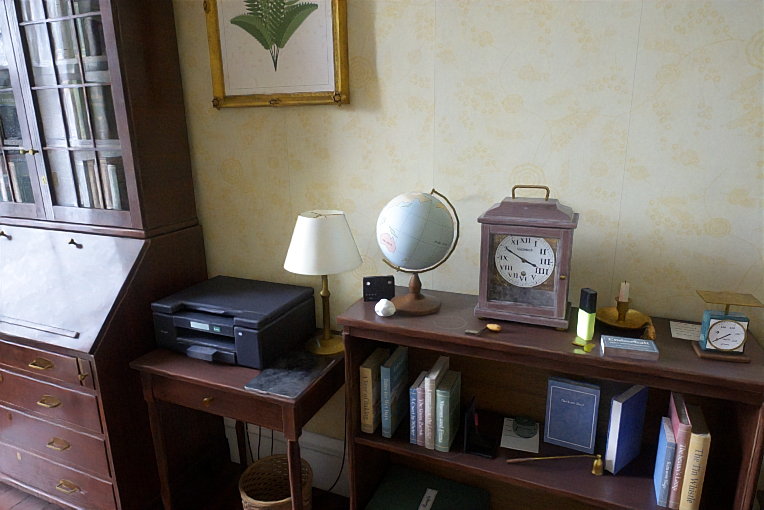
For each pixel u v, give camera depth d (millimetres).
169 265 1786
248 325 1474
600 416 1468
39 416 1748
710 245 1289
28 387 1725
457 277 1588
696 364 1089
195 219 1898
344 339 1399
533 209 1240
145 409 1742
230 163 1834
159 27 1683
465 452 1405
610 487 1271
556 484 1285
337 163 1660
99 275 1671
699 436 1128
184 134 1824
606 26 1263
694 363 1094
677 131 1257
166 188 1769
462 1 1383
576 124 1345
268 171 1777
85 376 1560
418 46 1461
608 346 1135
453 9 1398
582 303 1210
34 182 1859
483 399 1608
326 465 1977
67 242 1765
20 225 1950
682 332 1246
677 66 1224
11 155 2059
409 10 1446
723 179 1243
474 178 1490
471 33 1394
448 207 1544
